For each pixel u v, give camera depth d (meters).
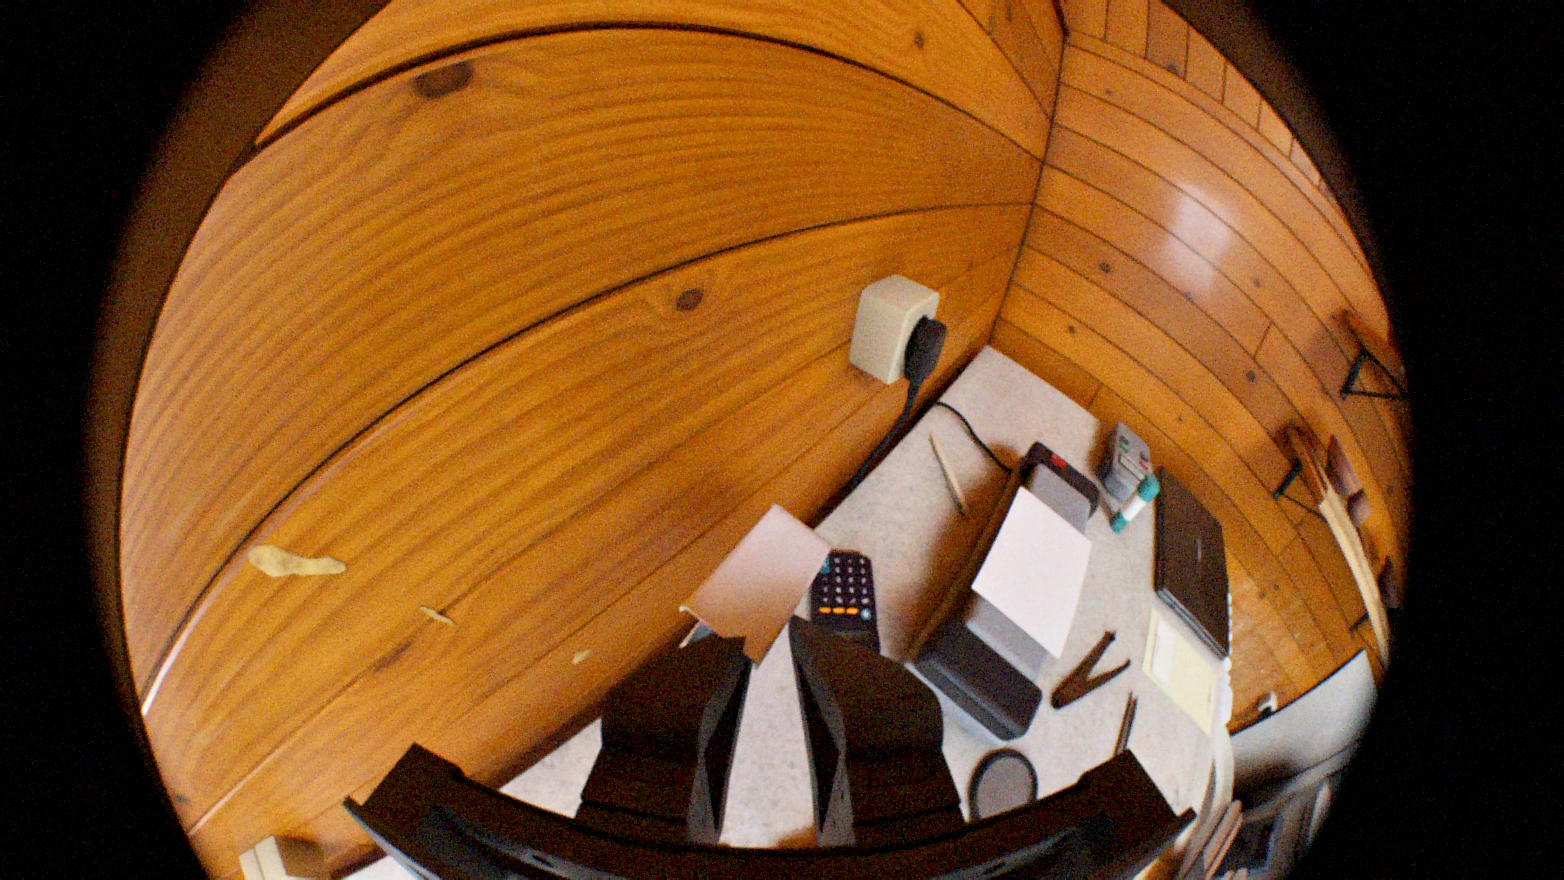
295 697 0.074
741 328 0.194
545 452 0.147
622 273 0.129
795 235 0.184
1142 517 0.410
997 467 0.478
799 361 0.251
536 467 0.147
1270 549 0.294
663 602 0.297
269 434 0.053
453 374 0.103
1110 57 0.230
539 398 0.132
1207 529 0.356
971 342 0.663
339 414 0.073
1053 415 0.562
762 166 0.142
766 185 0.150
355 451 0.083
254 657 0.053
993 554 0.310
